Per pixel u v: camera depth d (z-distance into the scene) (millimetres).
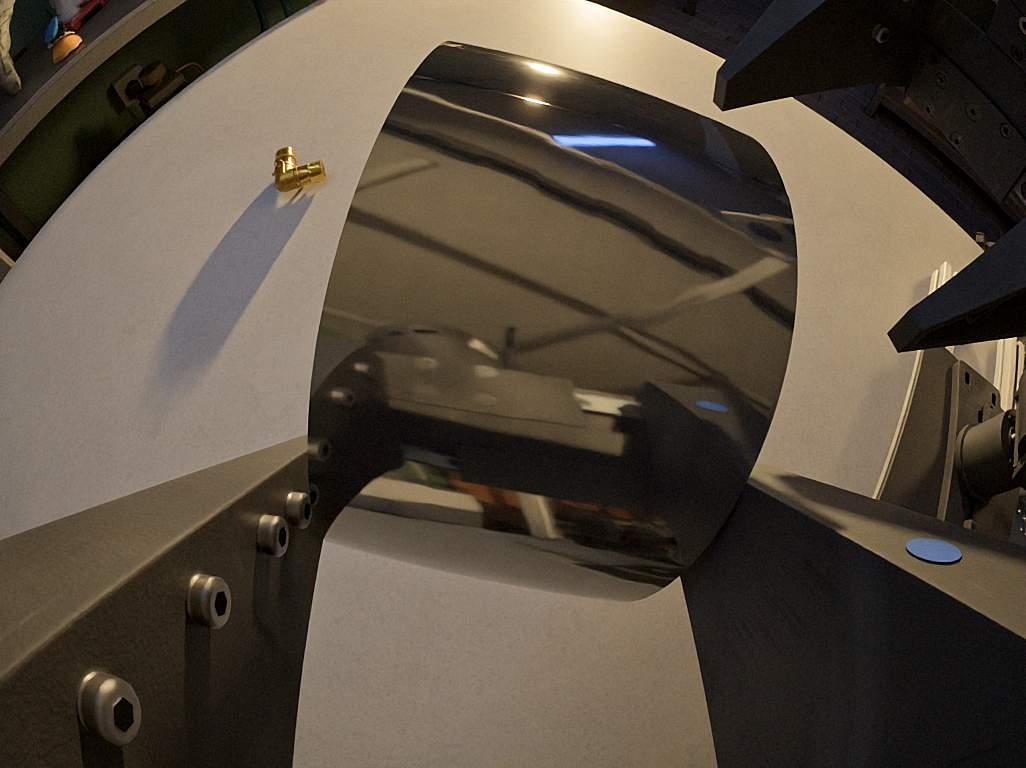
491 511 73
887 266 421
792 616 53
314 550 86
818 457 350
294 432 356
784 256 67
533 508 72
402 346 62
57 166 822
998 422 257
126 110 920
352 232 60
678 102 495
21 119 379
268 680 57
